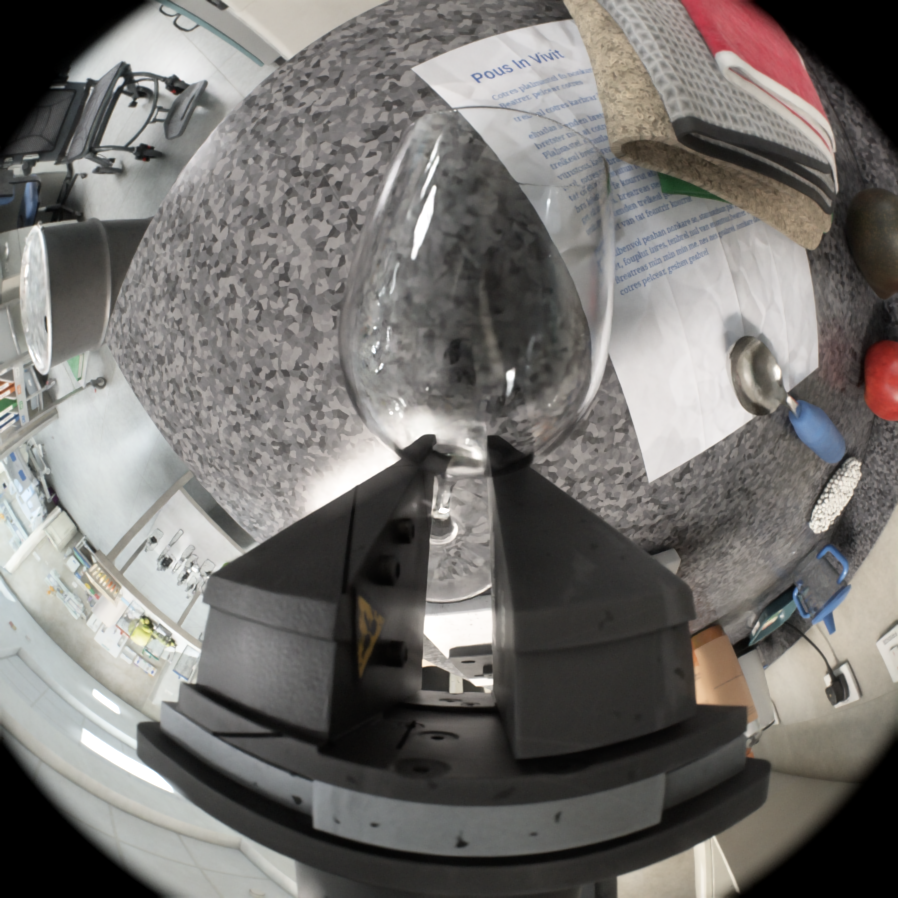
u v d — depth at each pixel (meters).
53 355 0.297
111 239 0.347
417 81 0.059
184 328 0.116
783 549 0.182
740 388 0.106
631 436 0.133
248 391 0.134
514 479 0.077
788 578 0.218
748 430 0.123
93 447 1.451
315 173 0.082
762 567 0.195
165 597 2.931
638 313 0.104
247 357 0.125
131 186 0.528
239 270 0.103
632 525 0.163
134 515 1.826
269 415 0.141
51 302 0.218
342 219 0.094
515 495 0.066
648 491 0.149
